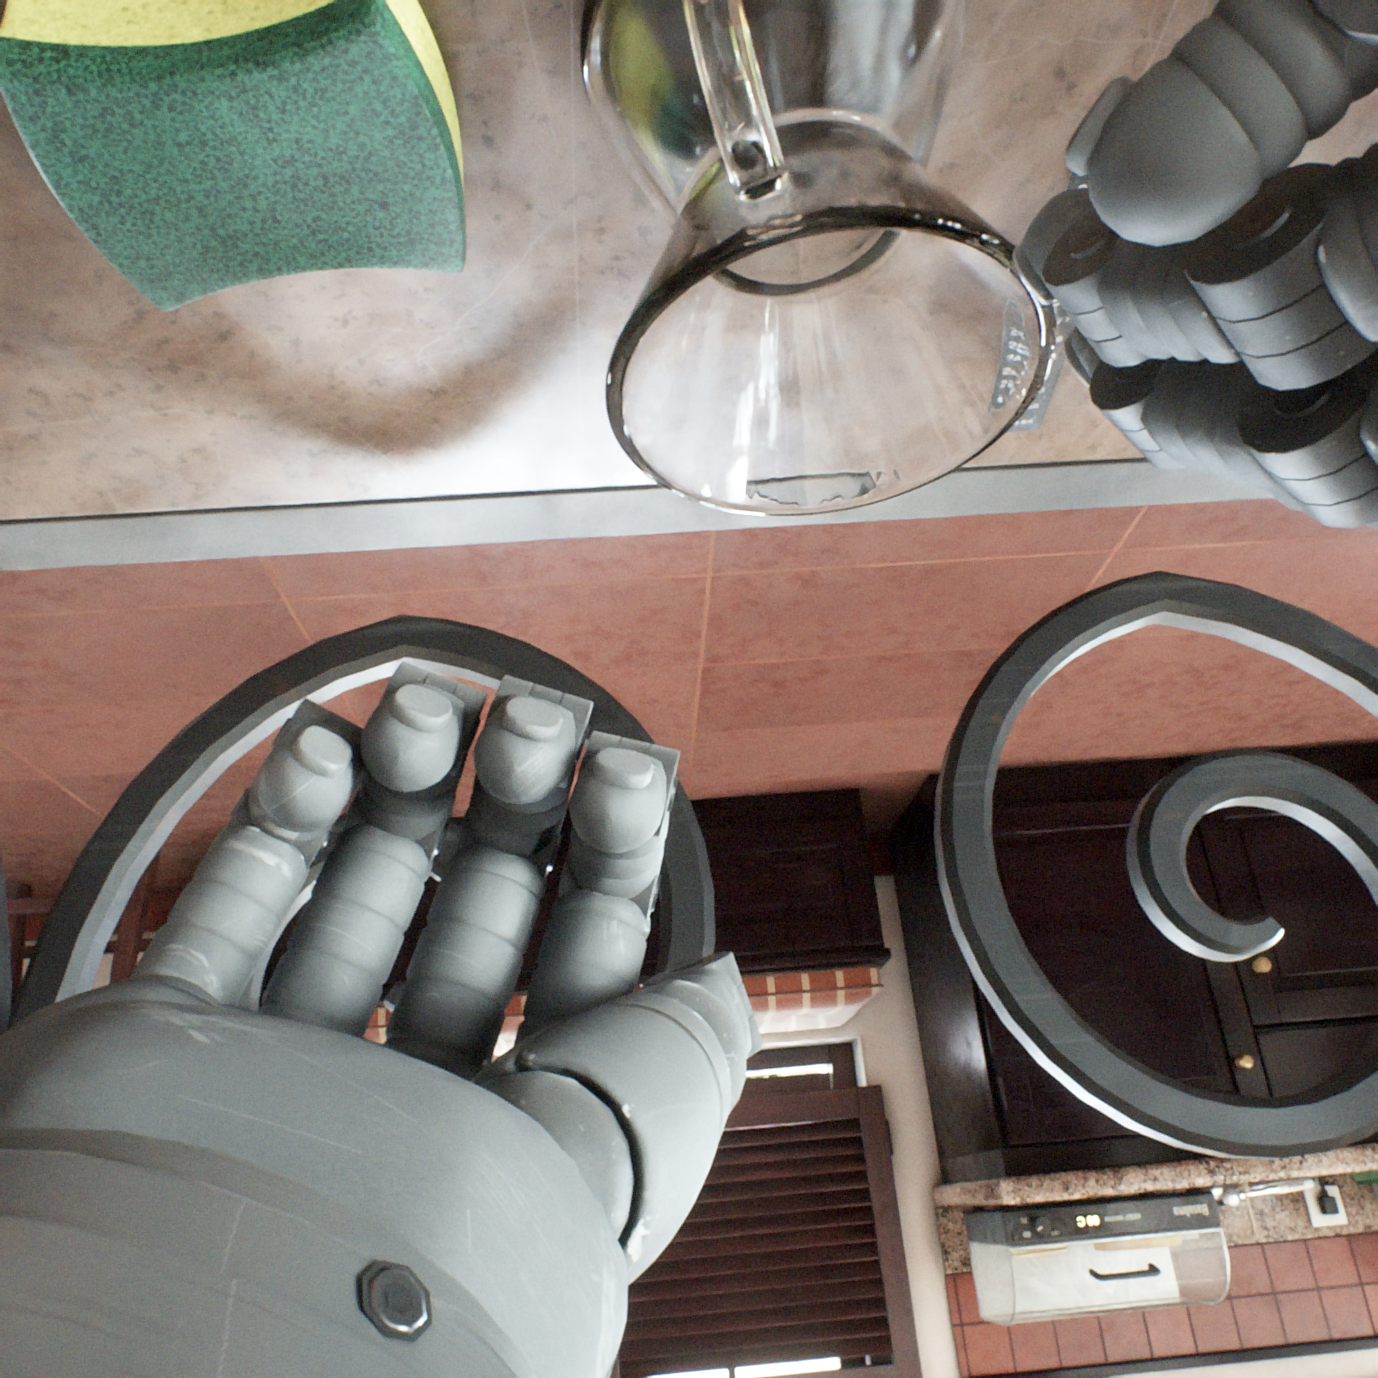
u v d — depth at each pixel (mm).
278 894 149
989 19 270
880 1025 2889
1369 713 2514
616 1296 88
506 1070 110
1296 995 2394
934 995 2704
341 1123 76
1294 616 447
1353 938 2449
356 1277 56
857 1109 2770
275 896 148
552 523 467
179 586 1622
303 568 1607
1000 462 437
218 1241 54
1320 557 1834
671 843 403
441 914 161
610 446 408
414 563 1619
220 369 355
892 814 2890
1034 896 2465
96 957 391
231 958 143
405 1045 151
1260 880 2494
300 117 248
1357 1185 2749
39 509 413
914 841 2795
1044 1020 383
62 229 302
